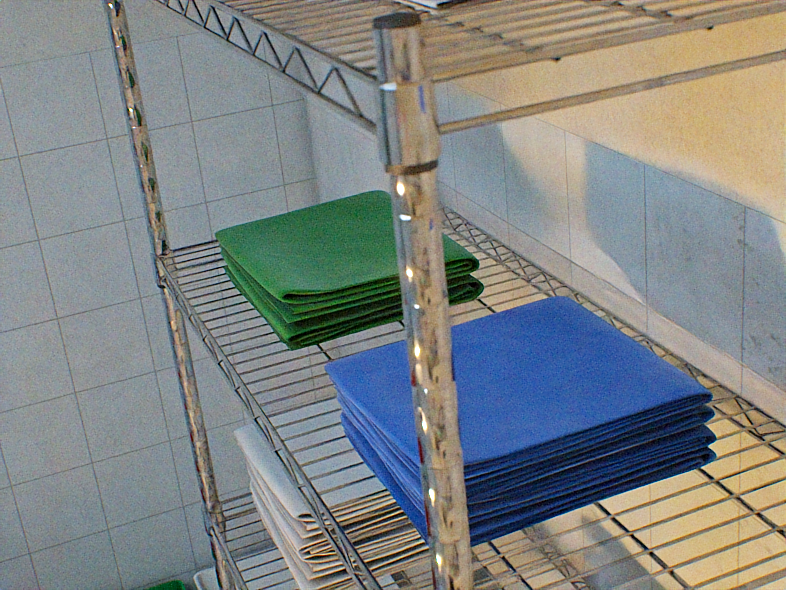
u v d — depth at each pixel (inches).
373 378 38.99
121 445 87.20
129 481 88.46
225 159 82.78
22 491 85.43
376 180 72.97
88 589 90.25
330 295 47.75
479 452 33.92
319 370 91.49
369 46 26.03
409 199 23.26
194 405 63.15
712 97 38.89
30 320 81.34
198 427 63.70
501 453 33.80
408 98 22.32
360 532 57.00
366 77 23.45
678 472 36.33
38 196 78.68
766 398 40.16
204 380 88.00
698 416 36.22
